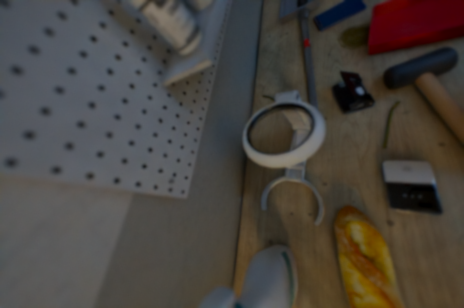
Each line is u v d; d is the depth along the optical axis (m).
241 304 0.183
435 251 0.248
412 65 0.313
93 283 0.175
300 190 0.382
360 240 0.267
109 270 0.188
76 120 0.157
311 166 0.390
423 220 0.266
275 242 0.368
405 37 0.355
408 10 0.405
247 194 0.450
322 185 0.362
